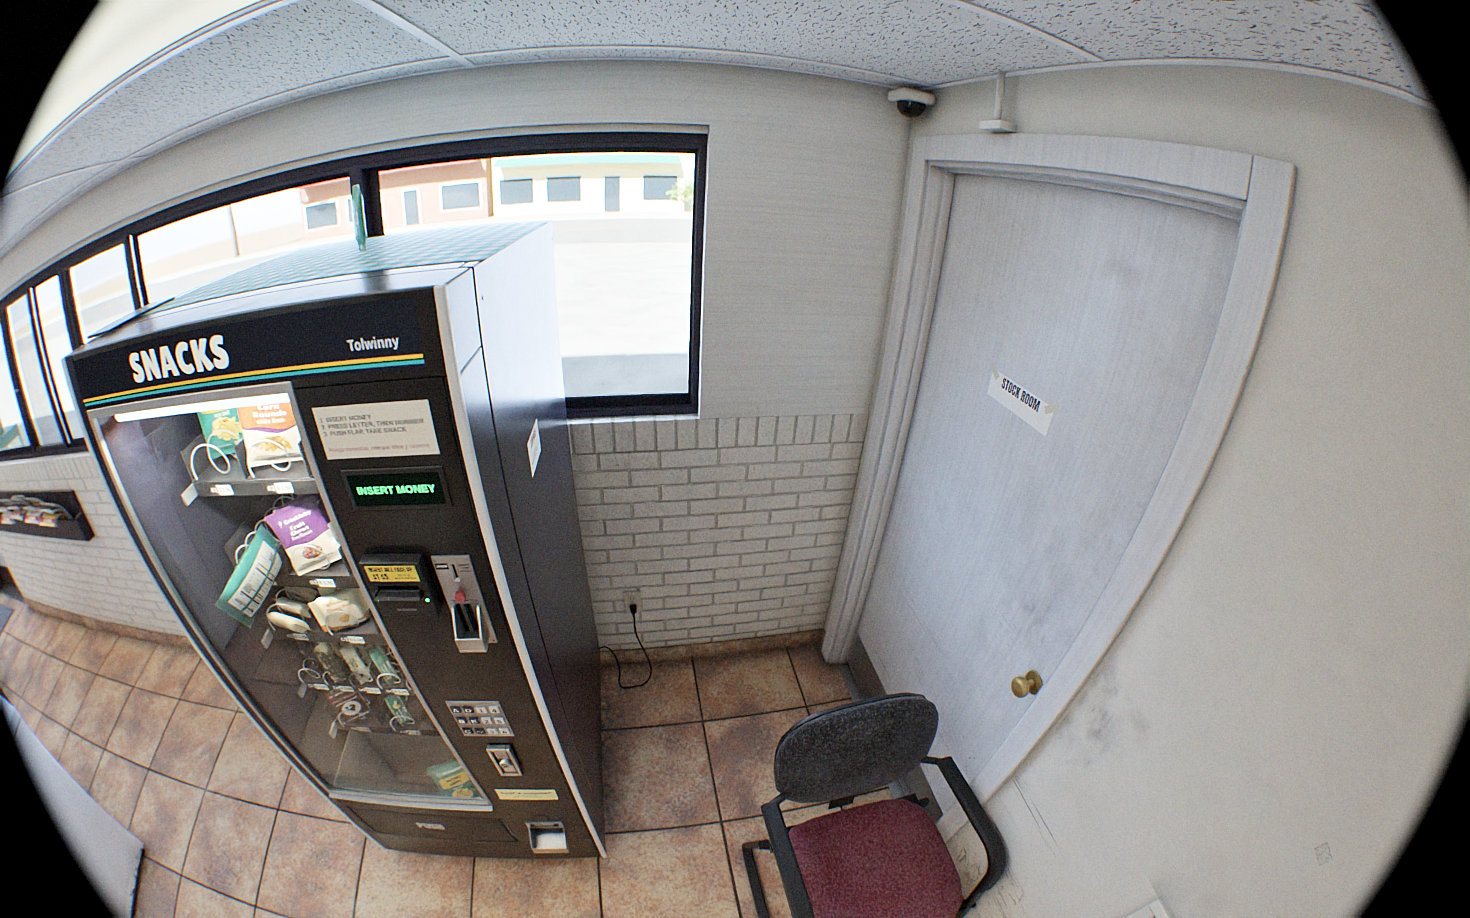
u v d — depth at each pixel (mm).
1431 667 188
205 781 1185
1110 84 647
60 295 840
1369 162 249
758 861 1456
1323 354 389
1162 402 741
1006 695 1170
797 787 1157
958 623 1407
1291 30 232
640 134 1259
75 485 1156
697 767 1777
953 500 1437
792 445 1803
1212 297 613
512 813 1097
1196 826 504
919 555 1634
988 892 1005
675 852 1470
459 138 1144
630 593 1985
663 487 1783
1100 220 828
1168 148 562
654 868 1410
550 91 1121
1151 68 552
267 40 482
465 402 587
